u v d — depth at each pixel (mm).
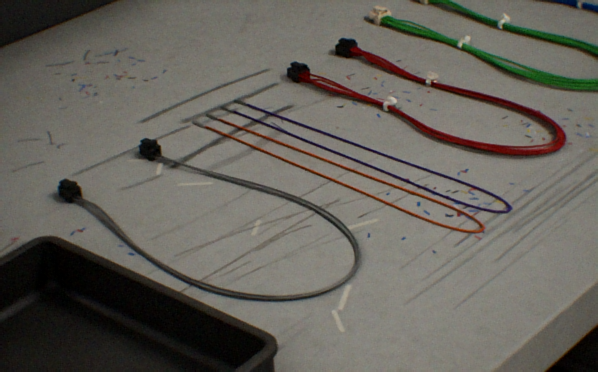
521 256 647
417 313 609
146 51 886
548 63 840
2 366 584
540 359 605
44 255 628
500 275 633
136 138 776
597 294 632
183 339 587
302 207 697
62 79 853
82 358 586
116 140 775
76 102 822
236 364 569
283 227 680
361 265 646
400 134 765
